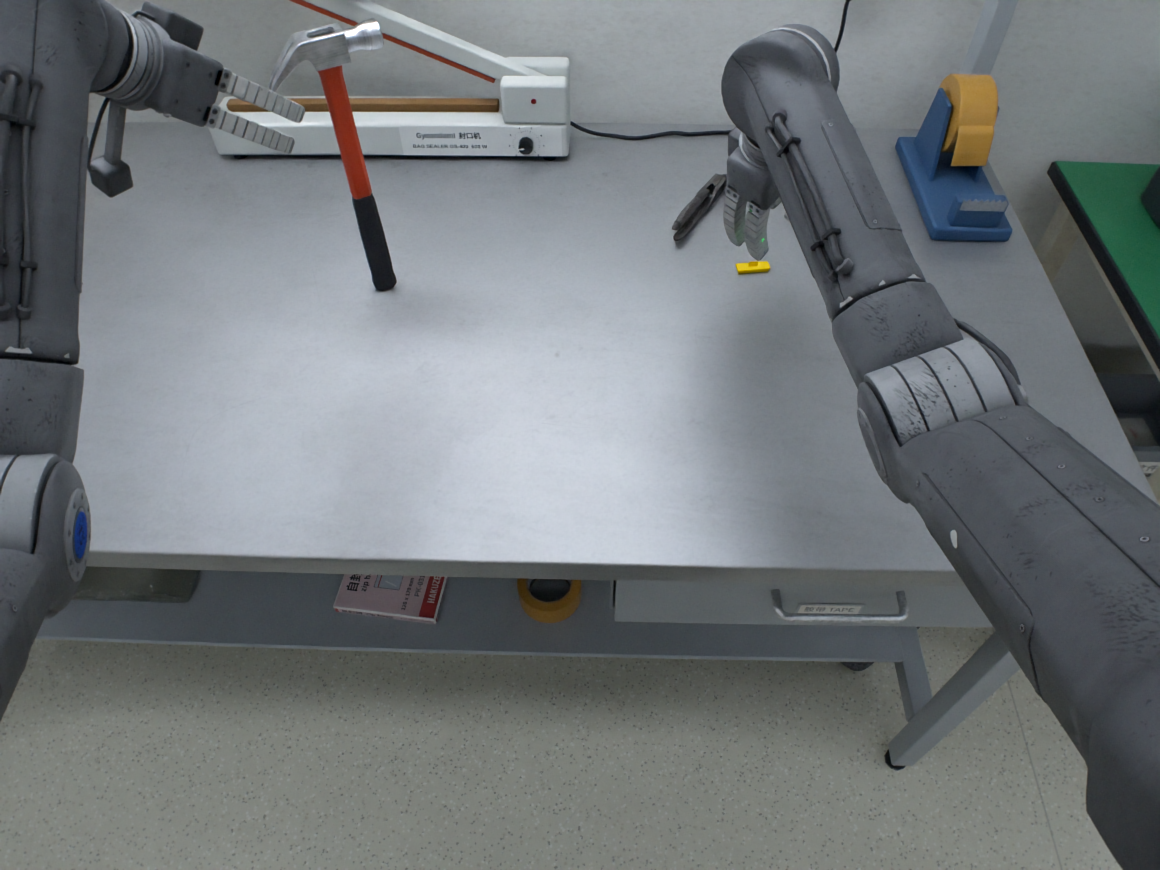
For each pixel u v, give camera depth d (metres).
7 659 0.385
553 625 1.386
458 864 1.324
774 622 0.953
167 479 0.843
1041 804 1.376
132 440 0.876
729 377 0.933
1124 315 1.160
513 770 1.419
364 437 0.878
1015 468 0.411
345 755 1.434
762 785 1.402
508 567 0.788
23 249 0.489
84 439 0.877
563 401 0.910
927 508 0.470
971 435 0.457
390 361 0.950
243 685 1.515
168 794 1.389
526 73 1.131
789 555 0.786
